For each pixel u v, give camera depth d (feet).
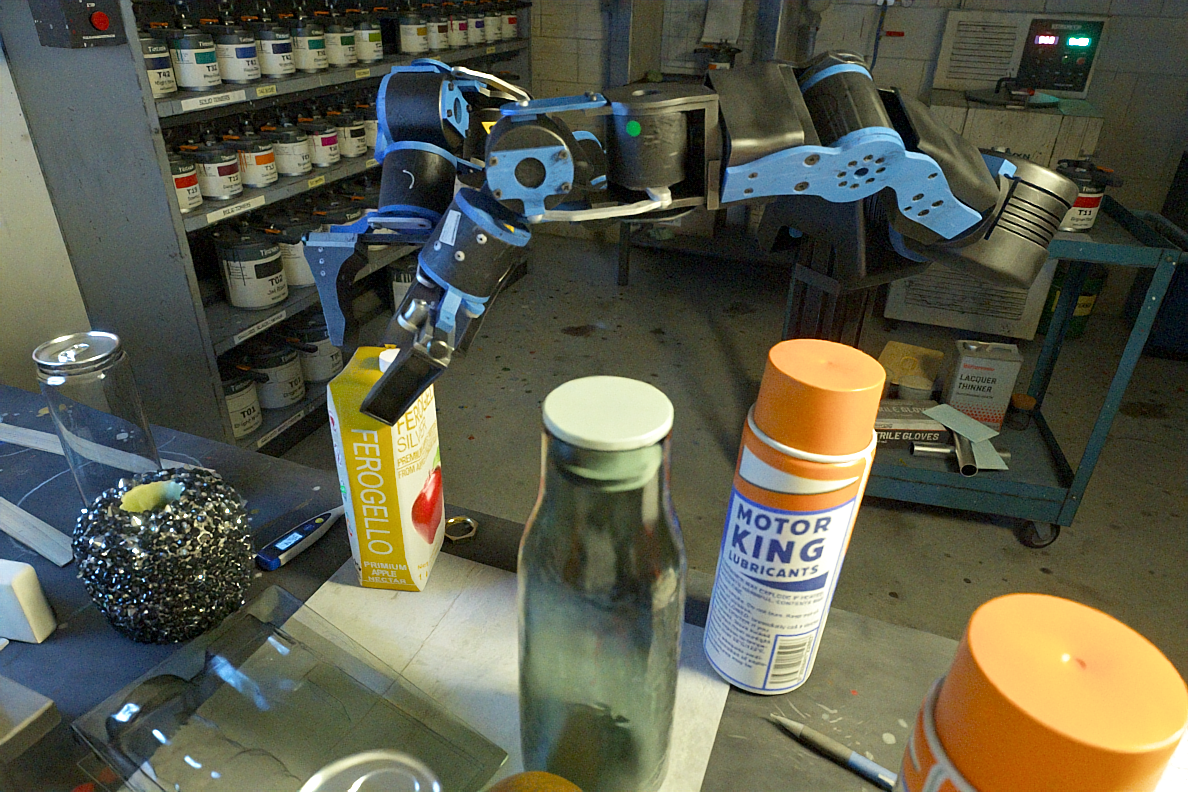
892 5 10.791
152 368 6.941
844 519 1.609
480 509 7.225
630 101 1.575
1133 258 5.447
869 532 7.069
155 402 7.147
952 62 10.518
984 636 0.936
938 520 7.247
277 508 2.421
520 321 10.982
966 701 0.919
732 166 1.630
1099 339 10.921
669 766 1.666
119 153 5.923
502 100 2.193
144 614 1.839
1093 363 10.244
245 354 7.561
